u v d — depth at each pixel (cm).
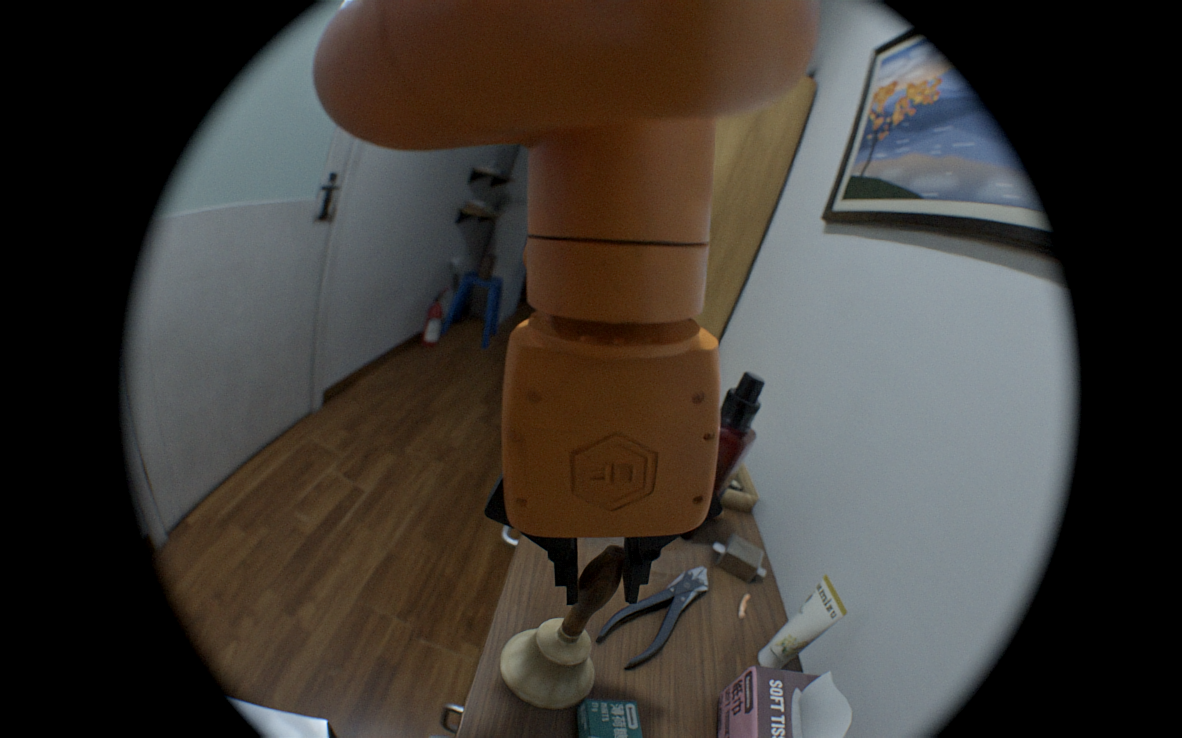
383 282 190.9
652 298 14.4
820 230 75.5
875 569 35.9
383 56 6.3
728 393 49.5
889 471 39.8
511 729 24.3
